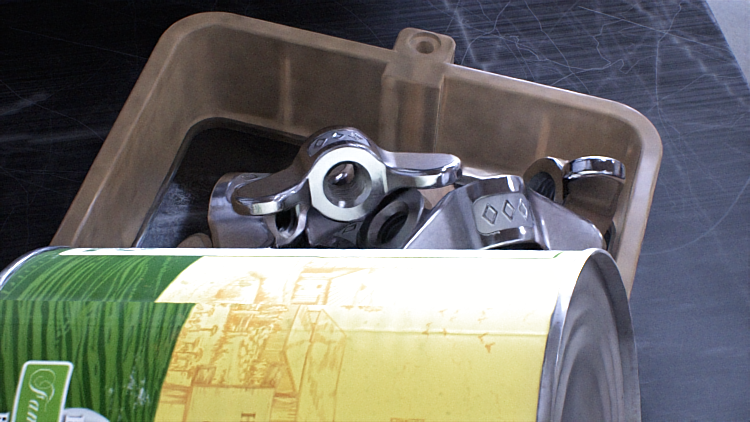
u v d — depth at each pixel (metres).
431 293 0.269
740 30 1.810
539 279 0.268
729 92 0.449
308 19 0.458
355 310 0.269
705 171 0.430
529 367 0.254
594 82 0.448
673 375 0.387
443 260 0.279
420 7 0.464
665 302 0.401
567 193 0.380
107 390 0.273
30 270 0.298
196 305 0.279
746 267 0.410
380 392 0.259
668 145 0.435
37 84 0.437
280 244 0.384
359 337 0.265
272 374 0.265
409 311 0.267
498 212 0.358
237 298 0.278
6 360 0.281
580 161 0.369
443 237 0.359
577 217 0.373
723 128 0.440
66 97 0.435
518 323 0.259
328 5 0.462
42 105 0.432
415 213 0.365
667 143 0.435
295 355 0.266
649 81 0.450
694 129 0.439
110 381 0.273
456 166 0.371
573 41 0.458
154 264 0.293
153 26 0.453
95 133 0.427
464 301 0.266
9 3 0.456
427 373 0.258
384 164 0.373
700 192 0.425
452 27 0.459
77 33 0.450
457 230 0.360
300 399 0.262
